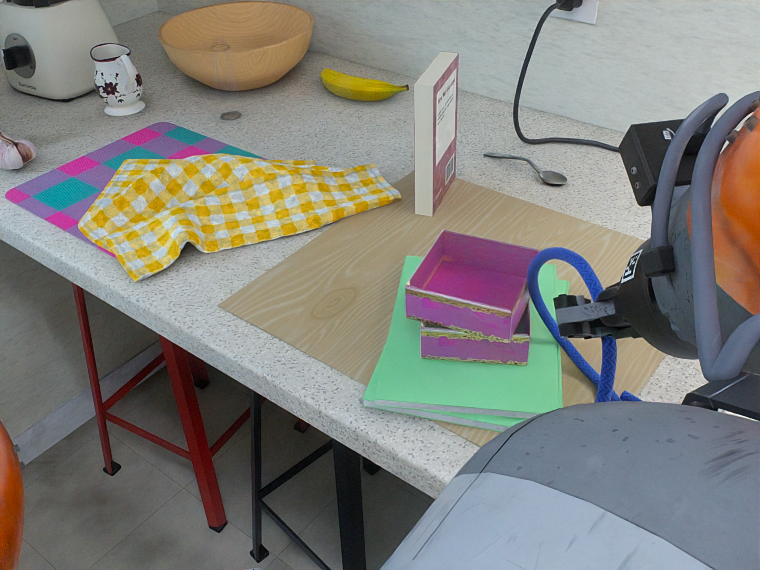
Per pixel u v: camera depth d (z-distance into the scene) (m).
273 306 0.835
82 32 1.279
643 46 1.063
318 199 0.985
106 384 1.964
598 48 1.105
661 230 0.333
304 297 0.845
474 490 0.173
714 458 0.150
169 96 1.308
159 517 1.711
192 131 1.190
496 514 0.160
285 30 1.411
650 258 0.331
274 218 0.965
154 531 1.682
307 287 0.860
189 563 1.616
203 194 0.996
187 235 0.897
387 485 1.759
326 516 1.698
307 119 1.215
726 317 0.295
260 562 1.612
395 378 0.712
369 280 0.866
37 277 1.699
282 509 1.717
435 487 0.657
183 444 1.880
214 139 1.165
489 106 1.230
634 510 0.145
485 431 0.681
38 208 1.018
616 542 0.142
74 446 1.887
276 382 0.745
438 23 1.256
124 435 1.910
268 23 1.425
